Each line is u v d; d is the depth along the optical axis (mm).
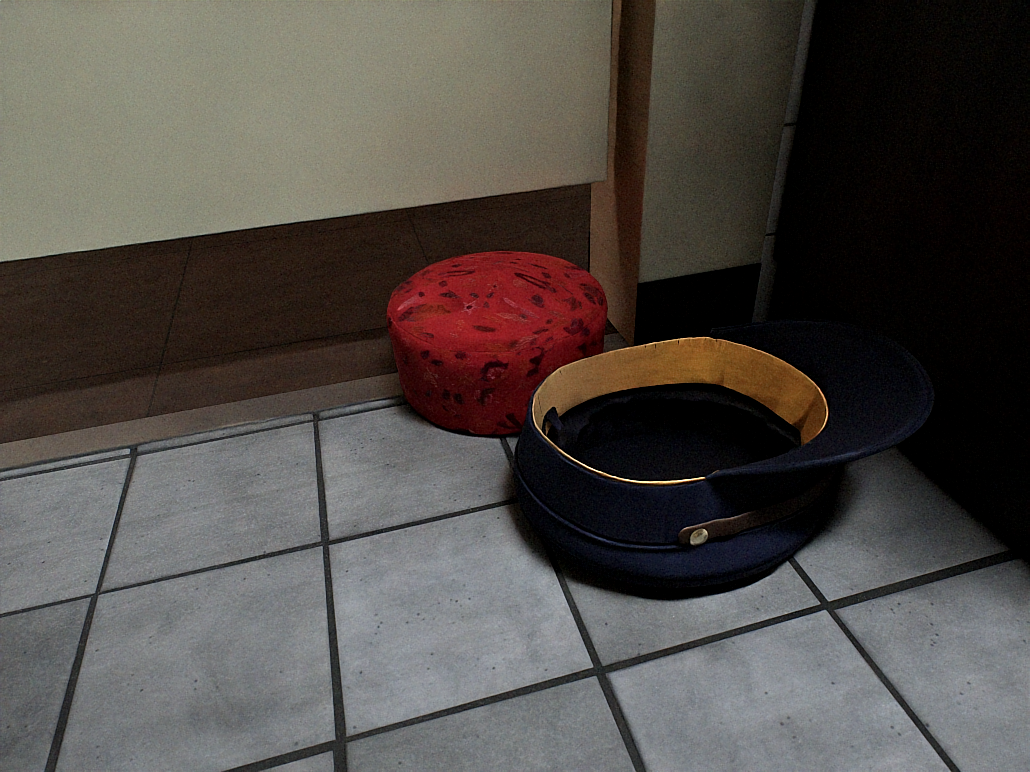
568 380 545
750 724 396
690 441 591
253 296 853
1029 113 417
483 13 558
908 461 570
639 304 688
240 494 568
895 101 512
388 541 521
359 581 491
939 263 501
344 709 415
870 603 459
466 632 454
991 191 451
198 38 517
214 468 595
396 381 686
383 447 609
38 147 527
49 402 685
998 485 492
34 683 436
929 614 450
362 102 570
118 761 393
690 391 579
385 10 539
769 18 572
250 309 826
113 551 523
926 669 420
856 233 576
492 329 574
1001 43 426
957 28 453
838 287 609
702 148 619
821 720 396
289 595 483
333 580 493
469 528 528
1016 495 479
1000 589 463
